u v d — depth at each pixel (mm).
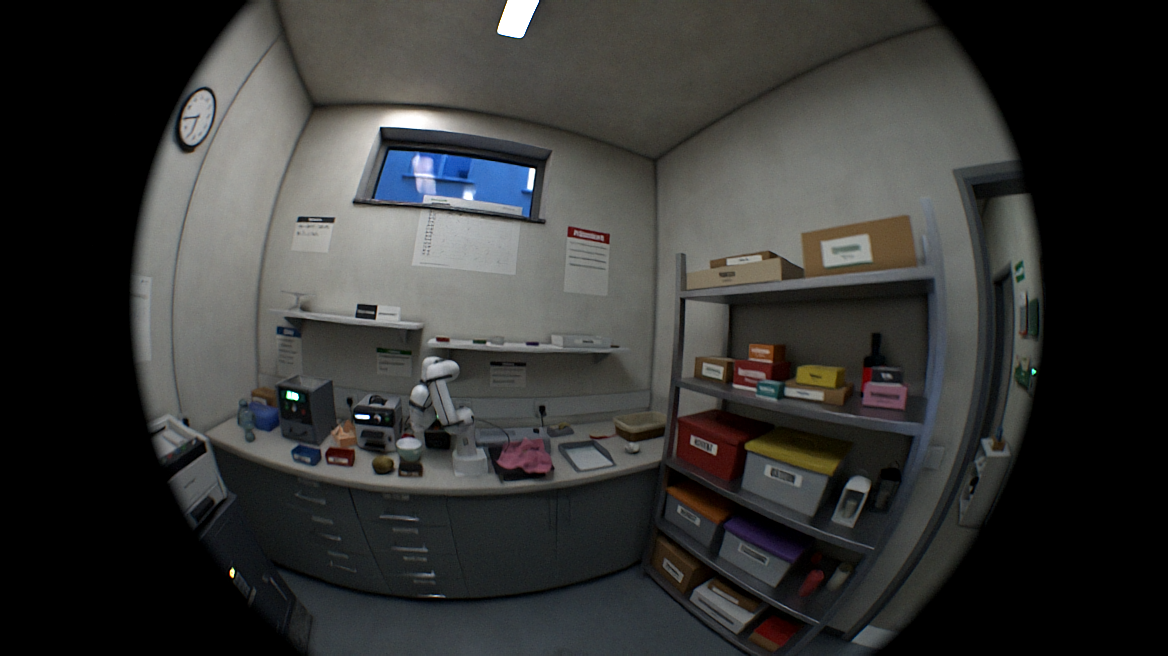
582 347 1560
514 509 959
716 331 1516
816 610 308
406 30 728
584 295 1808
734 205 1425
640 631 703
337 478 637
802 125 960
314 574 437
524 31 850
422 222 1401
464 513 870
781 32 660
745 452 958
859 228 561
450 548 816
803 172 1007
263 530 353
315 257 1105
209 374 411
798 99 940
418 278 1391
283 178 948
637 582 1101
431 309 1418
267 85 429
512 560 923
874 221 512
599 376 1830
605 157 1923
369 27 608
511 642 589
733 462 927
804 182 1010
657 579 1029
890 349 638
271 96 510
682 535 1028
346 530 618
